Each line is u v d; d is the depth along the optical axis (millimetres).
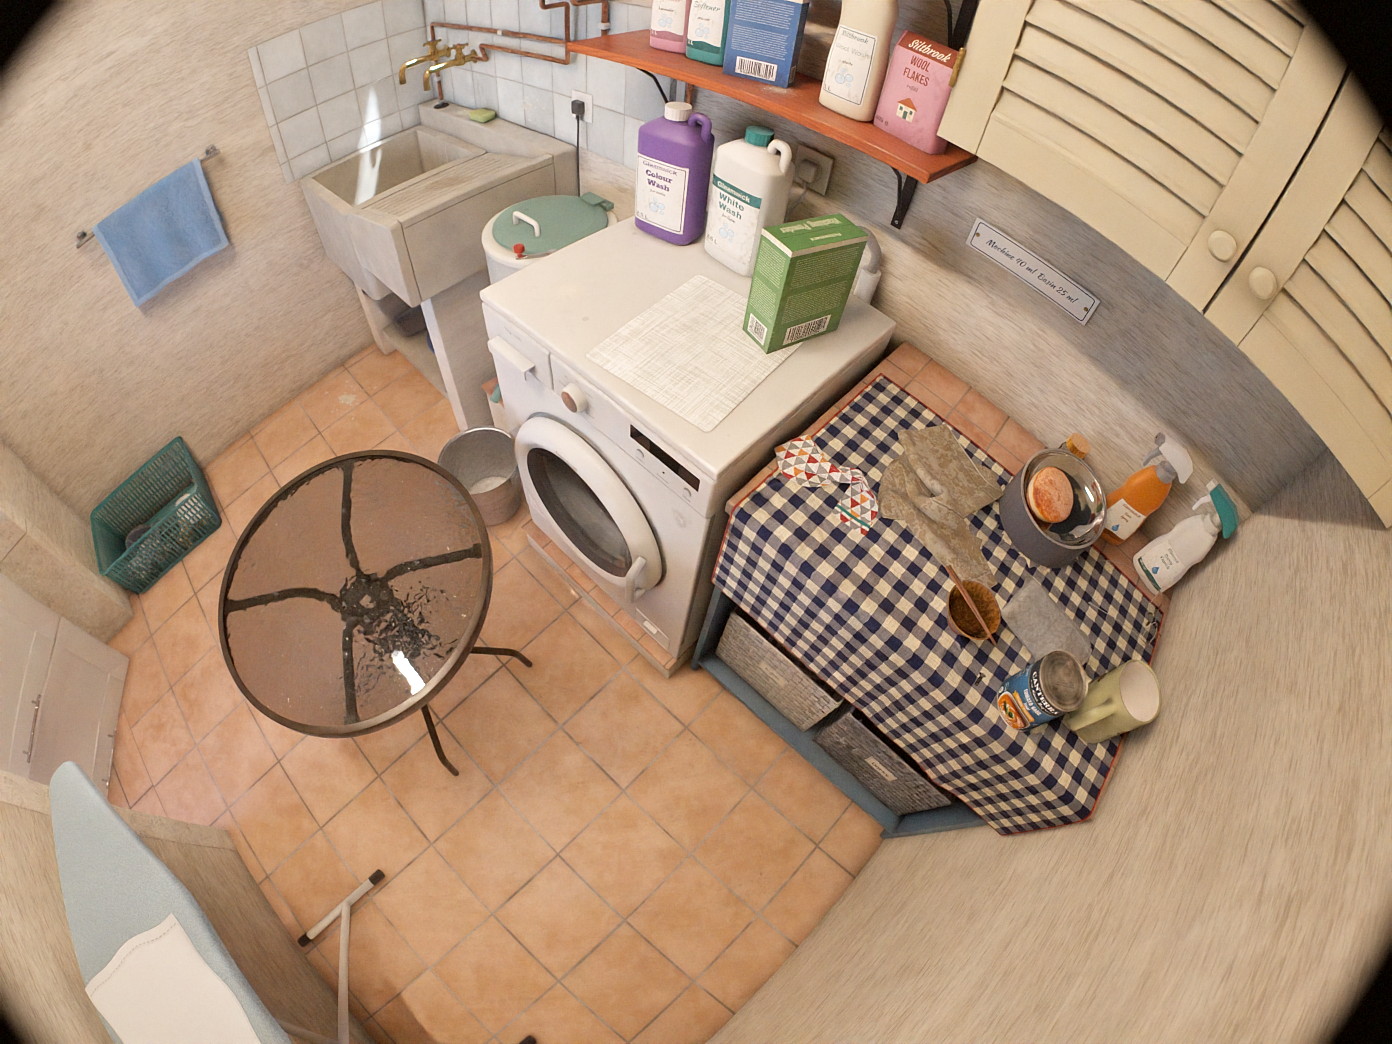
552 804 1463
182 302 1426
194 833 1107
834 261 842
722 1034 1145
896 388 1050
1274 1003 185
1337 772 278
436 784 1455
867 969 913
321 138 1446
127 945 462
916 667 786
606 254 1080
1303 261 309
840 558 857
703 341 963
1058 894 615
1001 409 1062
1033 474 884
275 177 1420
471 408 1893
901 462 928
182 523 1737
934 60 592
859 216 1015
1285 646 469
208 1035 432
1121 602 857
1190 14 240
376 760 1465
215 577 1676
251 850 1270
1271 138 258
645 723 1596
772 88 784
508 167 1400
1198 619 738
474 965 1220
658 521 1076
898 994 748
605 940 1293
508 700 1594
